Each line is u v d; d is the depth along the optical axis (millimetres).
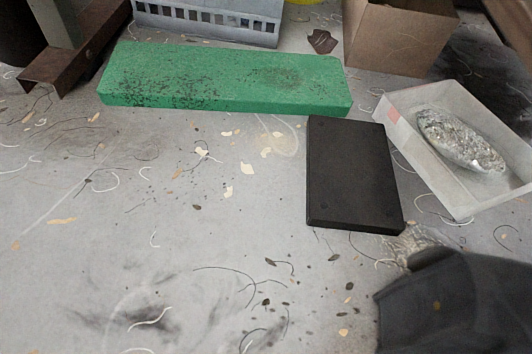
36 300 331
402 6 818
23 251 359
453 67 690
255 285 364
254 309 348
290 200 439
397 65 632
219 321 337
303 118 542
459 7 880
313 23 741
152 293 347
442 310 243
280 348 328
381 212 417
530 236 445
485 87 657
